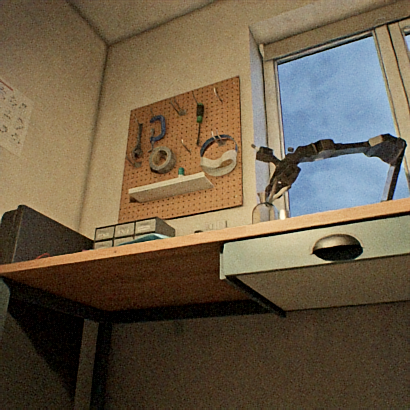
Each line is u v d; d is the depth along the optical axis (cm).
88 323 177.5
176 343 155.1
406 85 177.8
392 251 75.7
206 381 144.0
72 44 223.9
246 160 174.1
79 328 158.3
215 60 207.2
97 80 239.2
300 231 85.6
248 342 142.9
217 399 139.7
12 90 180.0
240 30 207.8
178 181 170.3
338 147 130.2
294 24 204.9
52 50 208.4
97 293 139.7
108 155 215.0
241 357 141.9
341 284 96.0
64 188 199.1
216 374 143.4
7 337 129.1
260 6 208.3
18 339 132.7
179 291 133.8
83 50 232.0
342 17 199.9
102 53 248.7
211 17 222.3
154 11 232.9
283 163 125.3
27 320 137.3
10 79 180.1
